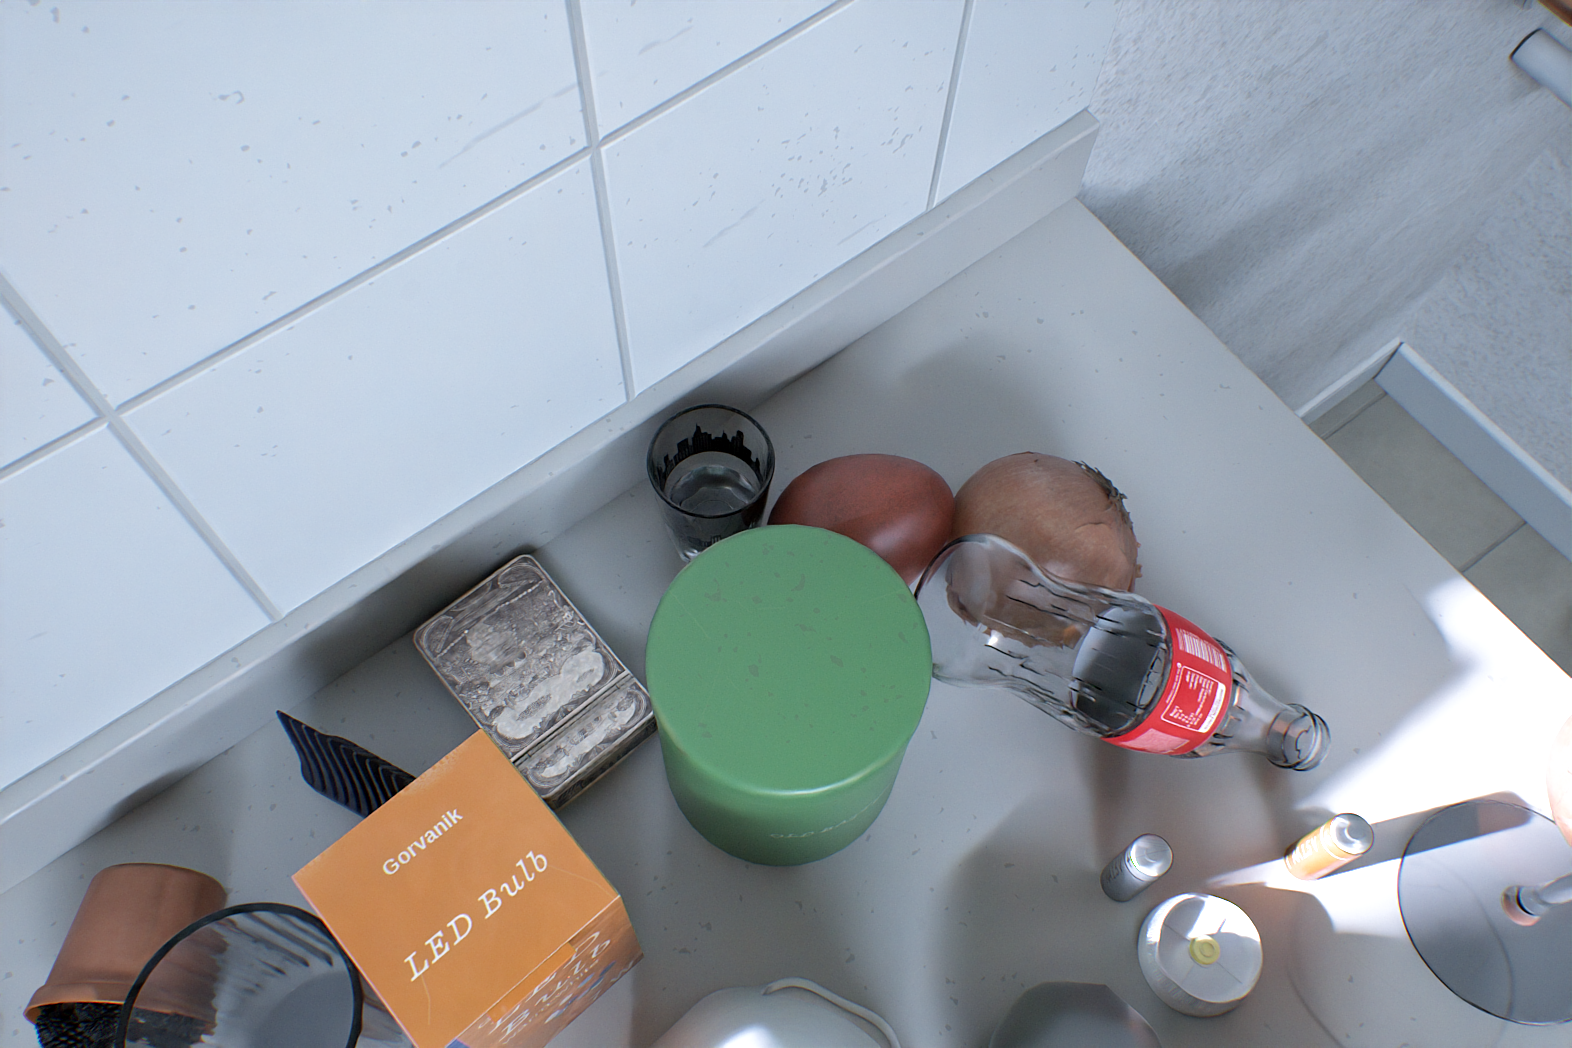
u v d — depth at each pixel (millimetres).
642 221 477
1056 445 625
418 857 428
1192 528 611
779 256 556
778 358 603
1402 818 565
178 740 529
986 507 541
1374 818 565
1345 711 581
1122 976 537
